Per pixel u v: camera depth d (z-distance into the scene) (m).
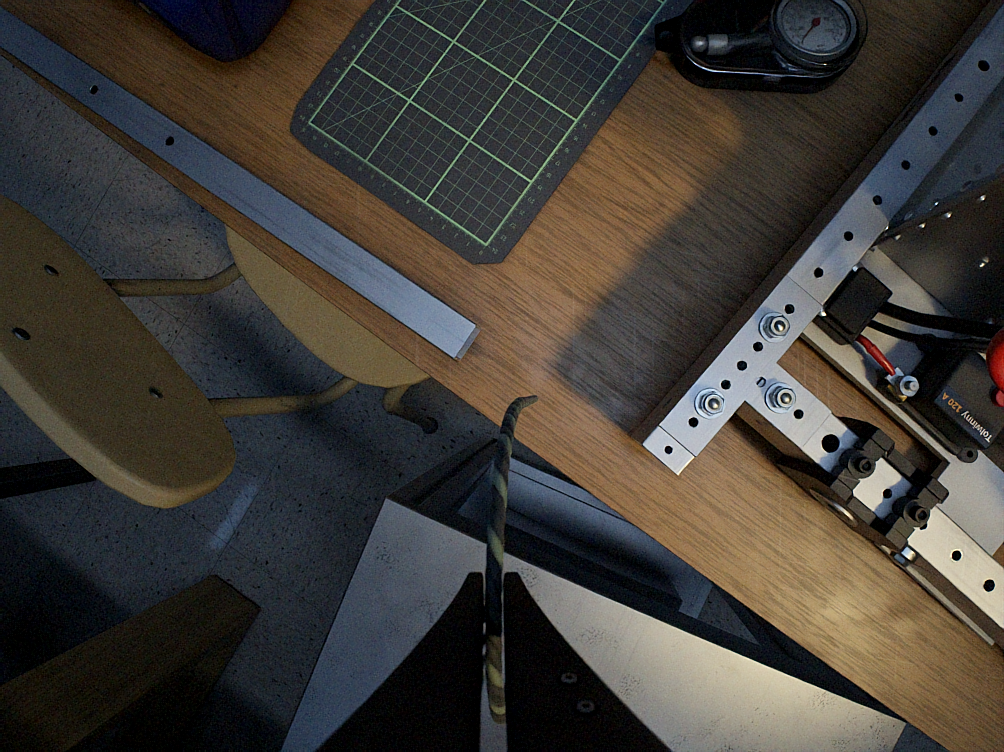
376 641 0.479
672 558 0.971
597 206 0.408
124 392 0.450
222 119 0.432
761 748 0.452
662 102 0.406
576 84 0.408
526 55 0.411
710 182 0.402
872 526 0.312
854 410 0.391
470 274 0.414
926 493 0.304
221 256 1.201
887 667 0.386
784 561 0.393
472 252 0.412
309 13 0.428
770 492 0.395
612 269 0.406
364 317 0.420
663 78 0.406
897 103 0.392
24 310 0.432
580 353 0.407
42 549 1.224
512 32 0.412
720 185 0.401
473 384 0.413
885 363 0.347
